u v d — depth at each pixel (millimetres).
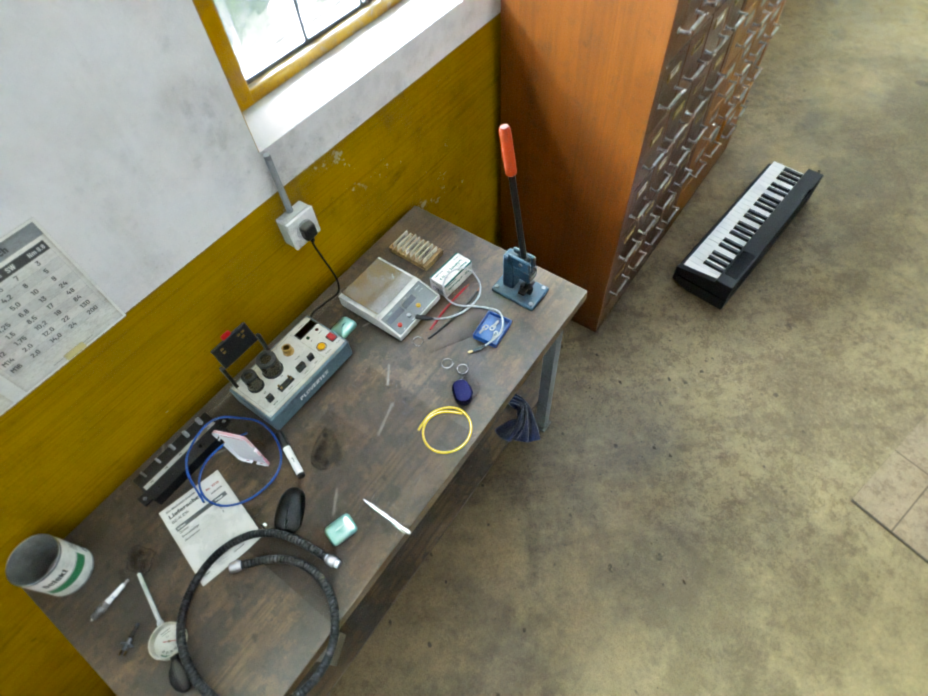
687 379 2384
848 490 2107
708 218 2878
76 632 1155
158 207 1090
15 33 789
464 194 2065
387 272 1571
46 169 900
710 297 2557
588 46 1563
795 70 3527
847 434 2226
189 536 1249
